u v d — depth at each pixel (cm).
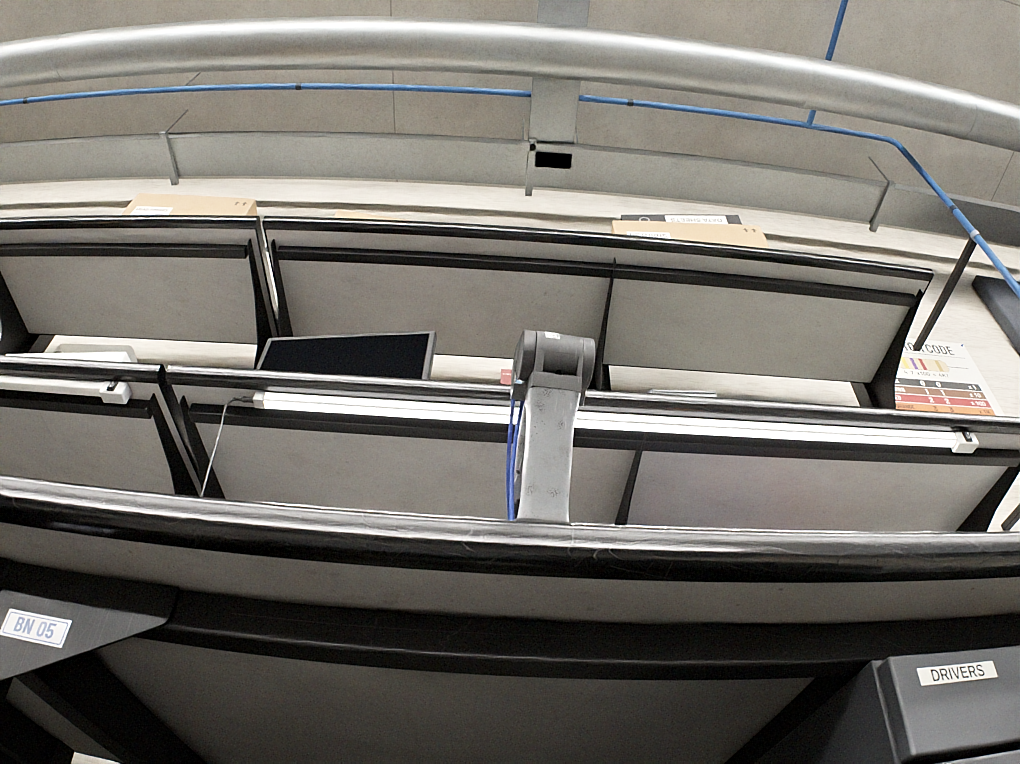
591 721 64.3
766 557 42.9
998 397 191.6
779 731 61.9
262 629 45.3
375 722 66.7
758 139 238.2
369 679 58.0
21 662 40.5
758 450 108.0
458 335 163.0
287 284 153.2
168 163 224.7
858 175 245.4
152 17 207.1
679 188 232.0
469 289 153.4
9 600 43.7
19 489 42.3
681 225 158.1
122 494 42.9
